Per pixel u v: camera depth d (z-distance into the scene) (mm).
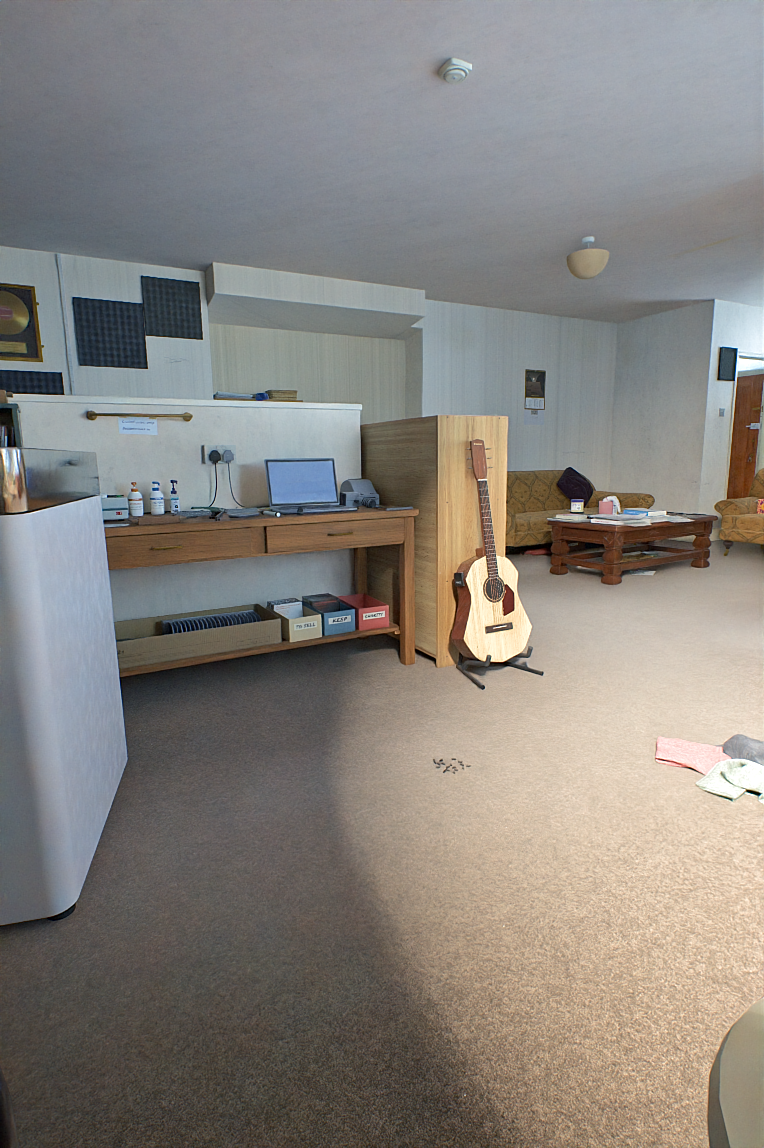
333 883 1425
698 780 1847
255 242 4456
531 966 1184
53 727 1261
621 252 4810
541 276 5417
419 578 2931
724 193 3748
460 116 2853
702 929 1269
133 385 4998
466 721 2287
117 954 1230
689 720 2264
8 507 1146
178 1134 899
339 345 6143
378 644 3253
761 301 6447
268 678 2773
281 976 1171
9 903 1270
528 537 5669
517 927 1283
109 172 3346
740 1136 383
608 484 7750
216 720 2333
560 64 2486
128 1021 1082
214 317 5406
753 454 7671
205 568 2965
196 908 1353
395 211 3938
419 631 2982
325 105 2747
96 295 4776
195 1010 1101
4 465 1133
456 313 6322
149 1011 1101
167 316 5022
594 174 3466
